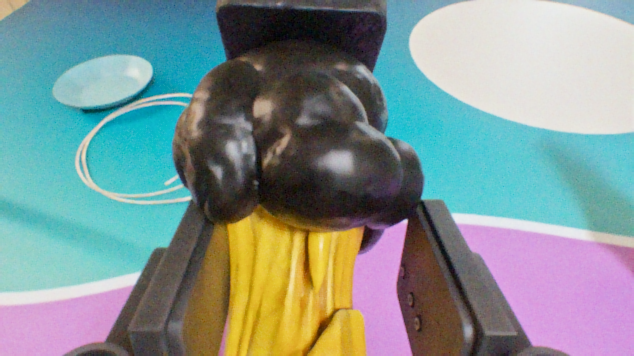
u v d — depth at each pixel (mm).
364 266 321
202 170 69
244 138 70
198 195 71
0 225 361
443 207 88
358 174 65
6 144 442
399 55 555
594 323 284
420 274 84
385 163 68
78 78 512
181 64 553
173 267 69
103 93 500
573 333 279
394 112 463
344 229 74
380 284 310
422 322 82
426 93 488
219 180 69
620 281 306
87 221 362
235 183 70
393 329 285
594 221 346
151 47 591
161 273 67
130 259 332
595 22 608
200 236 78
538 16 628
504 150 413
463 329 61
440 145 421
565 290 302
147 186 390
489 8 653
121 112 474
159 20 655
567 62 530
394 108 469
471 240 336
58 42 610
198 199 71
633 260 318
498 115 454
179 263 70
